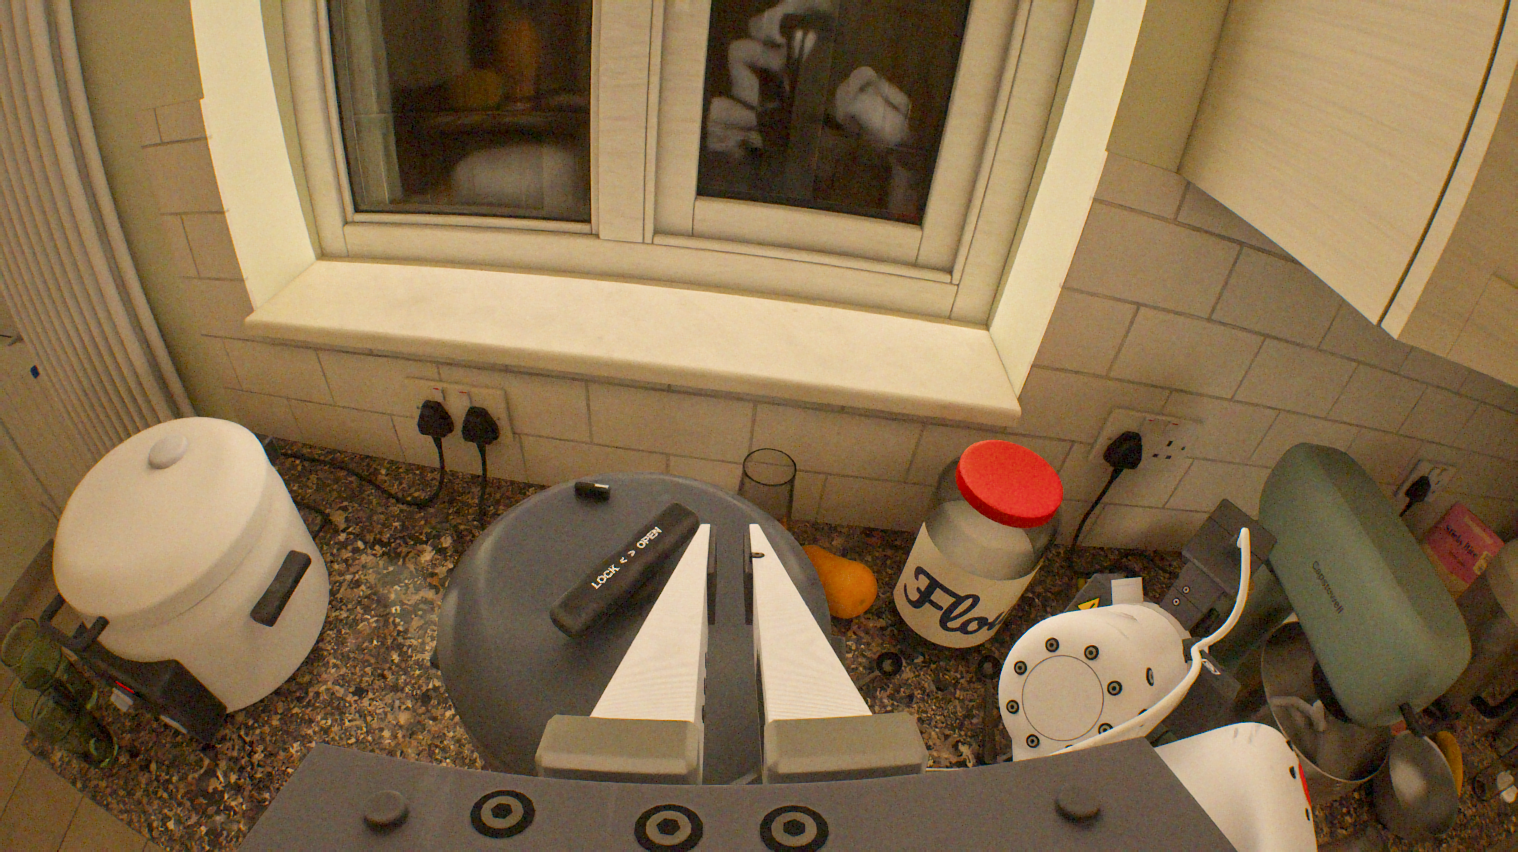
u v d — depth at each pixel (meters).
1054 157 0.631
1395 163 0.254
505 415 0.747
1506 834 0.386
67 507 0.384
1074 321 0.626
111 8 0.403
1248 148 0.405
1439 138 0.215
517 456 0.803
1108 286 0.596
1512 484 0.724
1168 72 0.459
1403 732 0.504
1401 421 0.662
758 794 0.071
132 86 0.473
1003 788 0.070
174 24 0.435
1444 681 0.308
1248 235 0.538
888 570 0.786
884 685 0.654
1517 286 0.228
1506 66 0.155
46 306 0.576
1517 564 0.478
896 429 0.734
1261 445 0.711
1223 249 0.552
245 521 0.458
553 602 0.406
